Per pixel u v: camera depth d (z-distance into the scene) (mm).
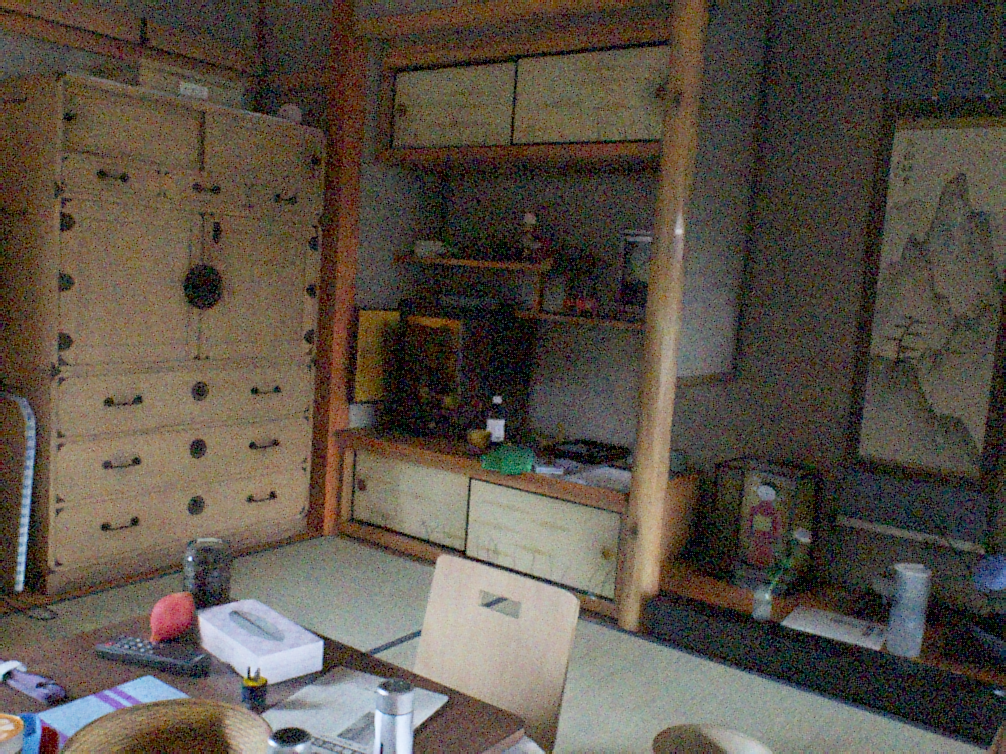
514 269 3888
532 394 3864
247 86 3816
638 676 2605
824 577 3183
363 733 1325
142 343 3041
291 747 1049
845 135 3072
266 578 3182
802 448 3207
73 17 3175
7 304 2942
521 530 3273
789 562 2757
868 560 3094
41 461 2864
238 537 3459
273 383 3498
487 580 2002
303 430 3648
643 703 2440
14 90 2853
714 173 2992
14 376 2938
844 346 3106
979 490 2866
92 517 2970
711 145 2949
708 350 3125
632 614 2938
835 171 3096
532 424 3871
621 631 2928
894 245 2978
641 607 2927
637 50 3037
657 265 2828
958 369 2885
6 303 2946
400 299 3943
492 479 3314
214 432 3309
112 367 2962
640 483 2893
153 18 3460
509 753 1366
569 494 3124
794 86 3163
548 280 3790
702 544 3444
